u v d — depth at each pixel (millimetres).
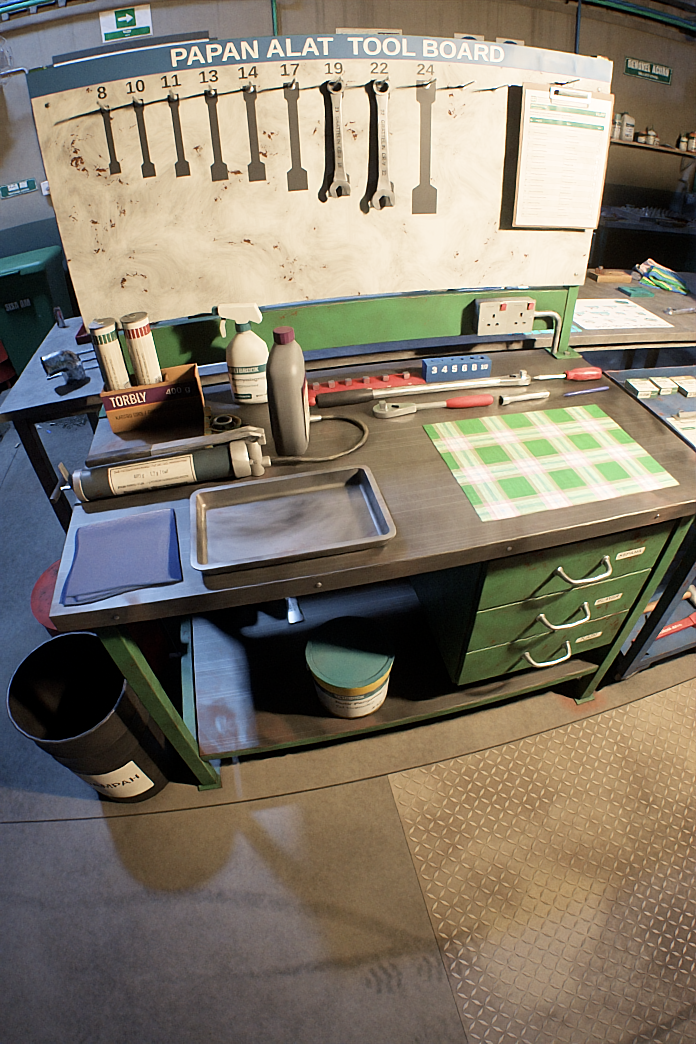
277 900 1072
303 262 1029
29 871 1081
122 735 1061
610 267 3963
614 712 1414
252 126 829
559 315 1248
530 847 1143
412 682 1328
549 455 965
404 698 1293
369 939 994
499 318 1185
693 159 3374
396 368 1256
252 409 1128
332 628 1242
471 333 1239
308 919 1035
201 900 1066
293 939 997
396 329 1195
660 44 2713
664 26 2794
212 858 1151
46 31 2129
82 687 1275
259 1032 822
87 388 1262
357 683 1123
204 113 794
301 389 909
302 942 991
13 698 1042
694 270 3384
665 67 2837
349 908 1055
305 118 837
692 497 860
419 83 823
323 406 1104
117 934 982
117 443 1052
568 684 1504
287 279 1047
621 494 872
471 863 1126
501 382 1167
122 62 697
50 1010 811
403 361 1285
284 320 1126
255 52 737
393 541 808
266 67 760
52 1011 810
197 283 1010
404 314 1174
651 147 3072
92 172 816
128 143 798
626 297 1720
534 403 1117
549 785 1268
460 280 1121
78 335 1523
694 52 2752
